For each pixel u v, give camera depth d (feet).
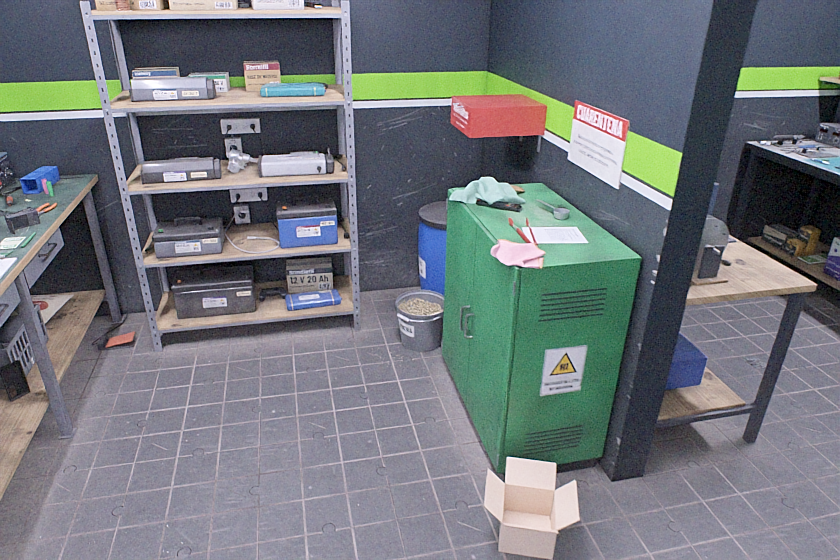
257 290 11.391
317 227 10.071
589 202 7.631
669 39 5.783
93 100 9.692
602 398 7.363
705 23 5.274
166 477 7.689
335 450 8.179
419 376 9.738
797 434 8.543
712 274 7.254
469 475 7.790
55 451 8.078
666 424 7.817
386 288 12.456
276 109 10.394
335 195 11.322
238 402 9.083
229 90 9.682
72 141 9.892
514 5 9.412
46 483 7.558
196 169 9.299
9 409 7.864
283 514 7.182
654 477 7.781
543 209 7.887
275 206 11.158
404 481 7.684
